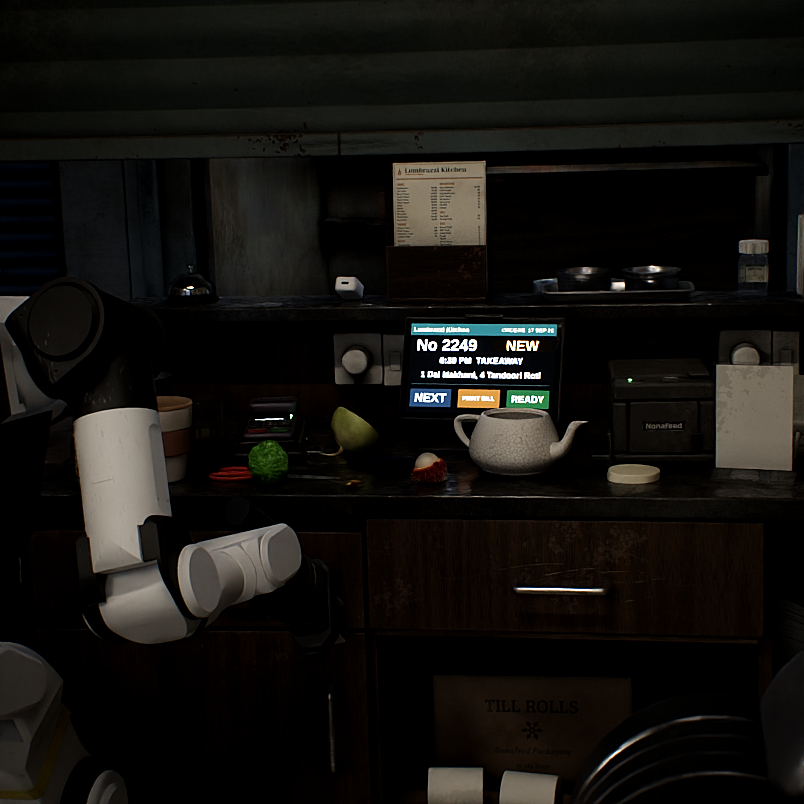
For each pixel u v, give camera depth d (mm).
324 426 2656
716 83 2708
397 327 2696
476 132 2754
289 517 2245
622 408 2291
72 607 2291
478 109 2770
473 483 2243
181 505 2237
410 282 2600
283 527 1966
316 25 2779
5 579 1896
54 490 2275
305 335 2720
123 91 2846
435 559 2206
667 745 471
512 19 2732
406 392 2496
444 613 2218
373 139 2780
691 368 2366
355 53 2784
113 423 1711
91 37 2836
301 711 2273
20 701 1892
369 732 2271
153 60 2835
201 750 2304
